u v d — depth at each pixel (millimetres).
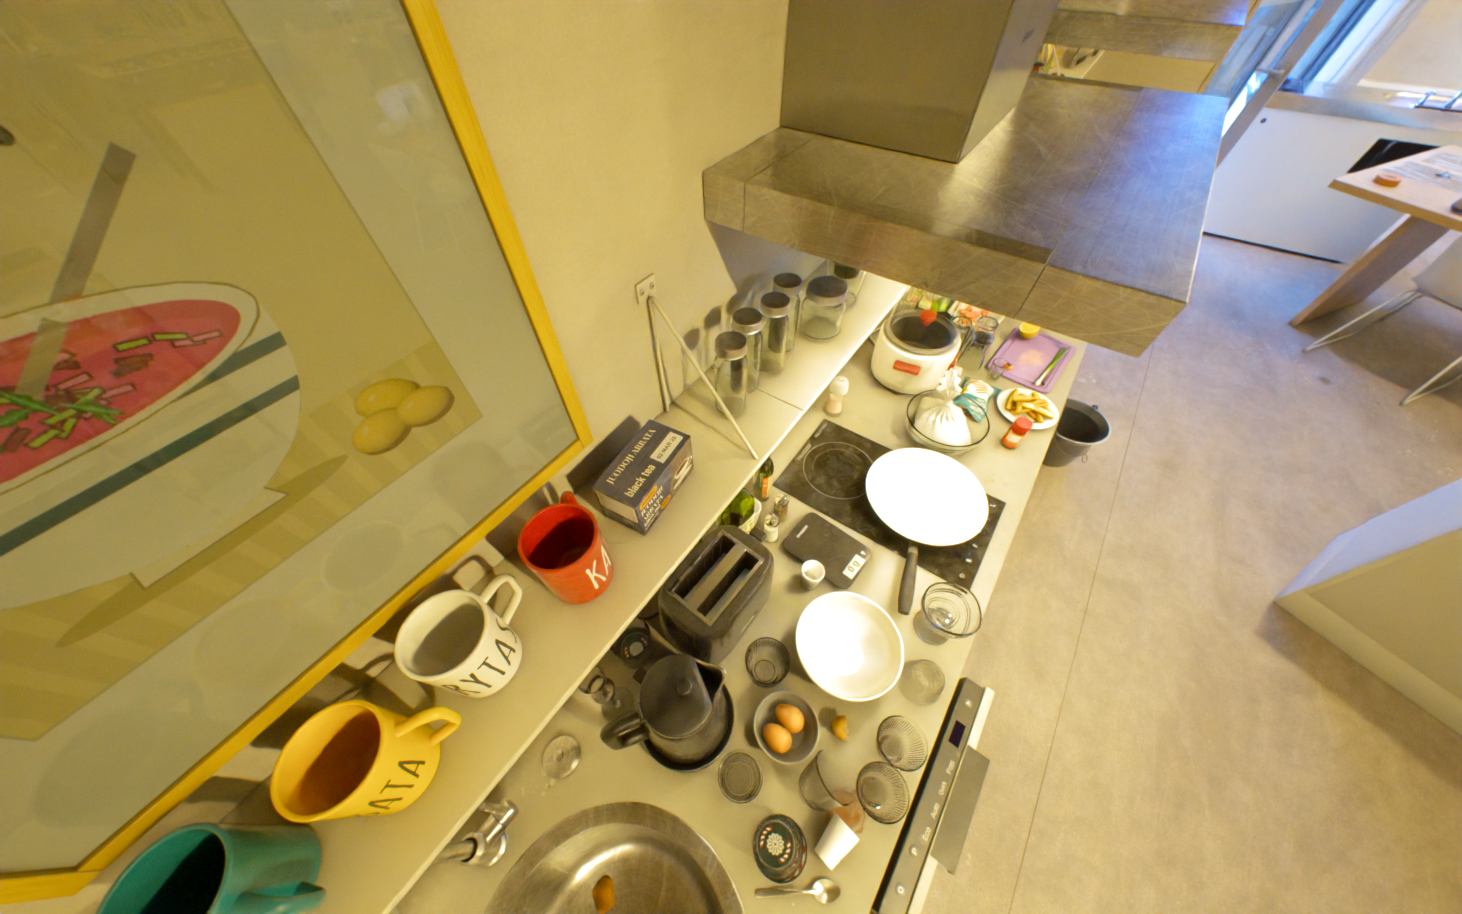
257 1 212
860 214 457
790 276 690
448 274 337
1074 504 2180
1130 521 2118
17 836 284
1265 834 1442
